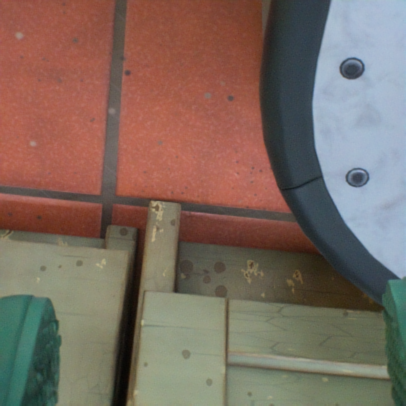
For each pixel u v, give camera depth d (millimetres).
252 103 717
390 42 403
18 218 768
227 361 619
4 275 680
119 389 653
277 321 640
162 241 721
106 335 647
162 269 699
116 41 697
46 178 750
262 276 752
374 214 443
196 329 628
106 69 706
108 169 747
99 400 606
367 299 743
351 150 428
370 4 396
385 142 425
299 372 620
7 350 246
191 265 754
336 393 610
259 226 768
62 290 674
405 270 457
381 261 455
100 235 776
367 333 639
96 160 742
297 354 620
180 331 625
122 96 717
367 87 413
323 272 761
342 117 420
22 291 670
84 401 605
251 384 609
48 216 767
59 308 661
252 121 724
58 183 752
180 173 746
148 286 685
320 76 411
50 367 261
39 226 771
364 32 401
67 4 683
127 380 845
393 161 430
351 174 433
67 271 689
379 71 409
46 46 698
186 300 646
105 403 605
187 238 775
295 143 427
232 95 714
